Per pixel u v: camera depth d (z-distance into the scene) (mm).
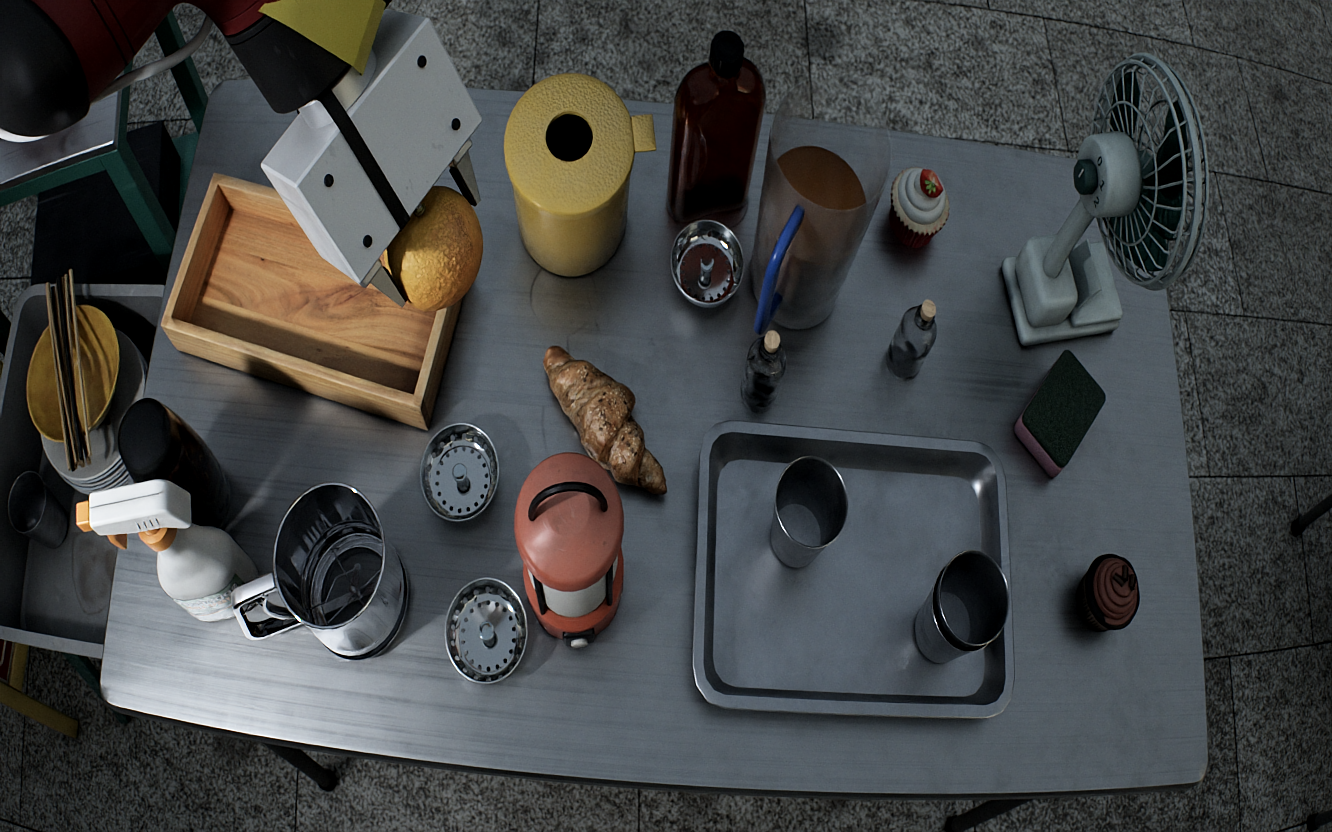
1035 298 1043
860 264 1098
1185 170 820
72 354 1157
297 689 918
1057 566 1006
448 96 617
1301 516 1847
